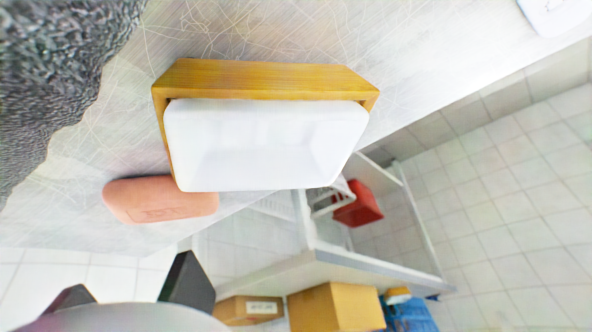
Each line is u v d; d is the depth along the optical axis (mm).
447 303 1945
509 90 1878
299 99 184
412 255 2146
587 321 1653
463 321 1876
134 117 231
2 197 212
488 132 2118
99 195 312
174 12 171
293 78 189
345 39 200
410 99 258
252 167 240
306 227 1009
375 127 283
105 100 214
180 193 283
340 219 2075
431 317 1818
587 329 1648
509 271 1827
